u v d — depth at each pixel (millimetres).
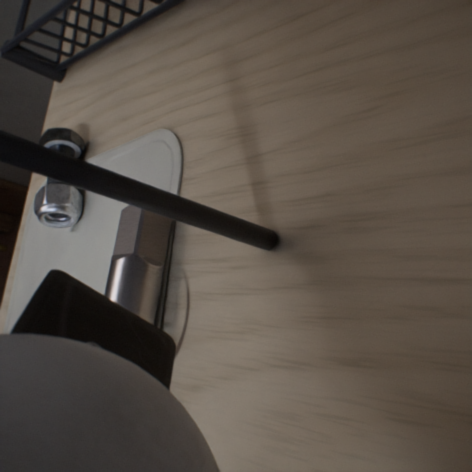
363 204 188
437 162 172
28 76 1110
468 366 150
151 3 336
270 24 248
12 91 1194
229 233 199
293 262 204
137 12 319
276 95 234
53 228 353
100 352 52
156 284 247
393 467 159
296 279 201
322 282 193
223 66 266
